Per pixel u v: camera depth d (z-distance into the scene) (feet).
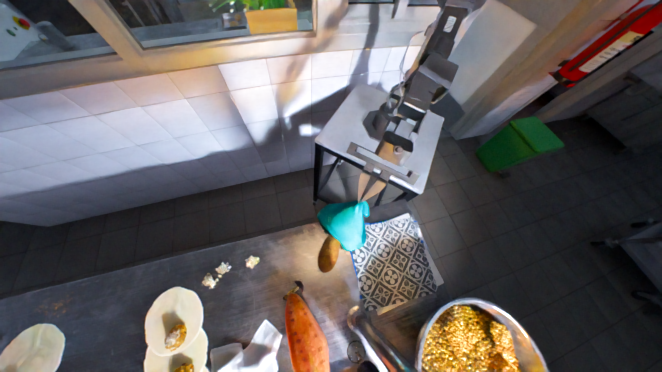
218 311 1.291
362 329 1.071
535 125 4.191
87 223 4.051
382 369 1.189
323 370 0.970
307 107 2.960
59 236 3.889
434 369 1.014
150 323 1.229
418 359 0.968
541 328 3.556
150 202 4.286
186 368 1.102
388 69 2.647
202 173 3.824
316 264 1.469
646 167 5.760
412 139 0.895
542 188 5.108
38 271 3.561
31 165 2.408
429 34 1.289
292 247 1.517
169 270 1.388
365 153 2.090
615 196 5.134
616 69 4.478
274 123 3.095
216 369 1.142
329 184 4.796
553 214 4.749
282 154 4.024
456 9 0.891
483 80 4.377
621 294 3.903
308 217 4.395
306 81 2.504
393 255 1.510
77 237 3.904
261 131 3.186
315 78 2.500
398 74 2.777
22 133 1.989
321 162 2.627
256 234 4.163
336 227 1.394
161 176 3.512
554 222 4.642
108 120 2.177
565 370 3.253
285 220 4.337
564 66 3.344
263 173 4.555
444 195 4.828
